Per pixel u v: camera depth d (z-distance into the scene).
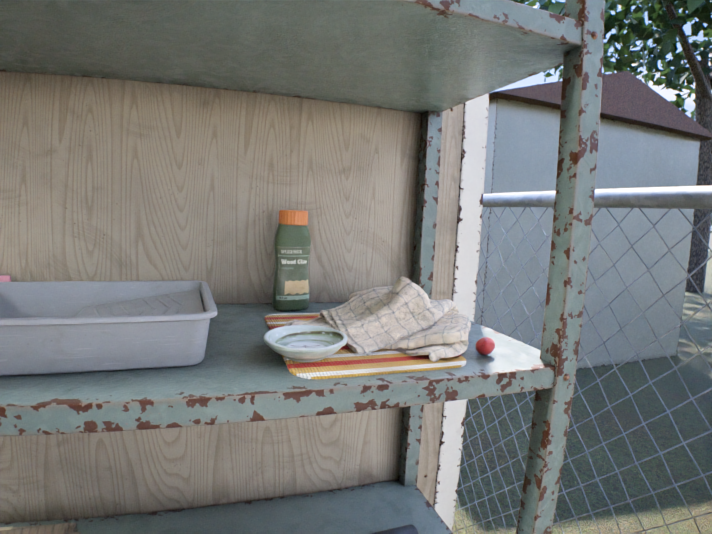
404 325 0.536
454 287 0.904
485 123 0.884
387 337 0.524
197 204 0.730
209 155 0.727
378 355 0.506
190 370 0.435
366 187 0.820
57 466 0.701
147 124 0.691
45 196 0.656
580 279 0.487
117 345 0.412
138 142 0.690
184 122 0.709
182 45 0.518
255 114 0.743
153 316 0.413
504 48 0.486
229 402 0.381
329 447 0.857
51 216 0.662
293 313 0.697
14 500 0.683
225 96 0.724
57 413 0.337
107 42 0.506
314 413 0.407
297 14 0.427
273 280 0.785
